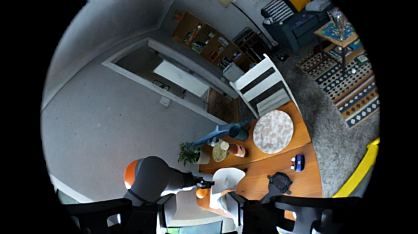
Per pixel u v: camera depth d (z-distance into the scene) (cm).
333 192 26.0
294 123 33.2
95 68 45.8
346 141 31.6
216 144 64.6
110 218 7.3
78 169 20.7
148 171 20.1
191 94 291.6
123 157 47.5
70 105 25.2
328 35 28.9
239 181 44.1
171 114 87.2
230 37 159.7
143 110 70.9
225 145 40.5
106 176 33.9
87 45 29.6
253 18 117.0
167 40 137.3
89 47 33.4
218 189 43.0
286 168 29.0
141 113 68.8
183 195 61.1
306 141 26.2
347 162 25.4
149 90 81.4
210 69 178.0
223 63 188.5
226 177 45.3
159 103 83.5
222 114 222.8
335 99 48.1
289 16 72.4
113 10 28.8
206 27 144.0
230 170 44.9
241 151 44.3
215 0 96.6
